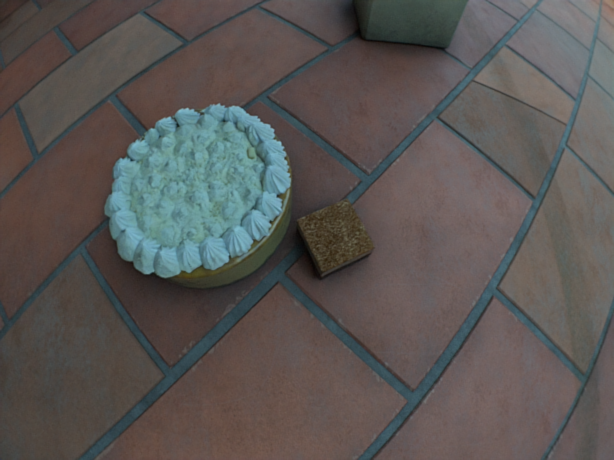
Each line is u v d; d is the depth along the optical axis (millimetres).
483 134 491
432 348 357
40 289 367
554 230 424
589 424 301
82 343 341
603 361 339
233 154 367
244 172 355
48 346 334
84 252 393
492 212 433
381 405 330
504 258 408
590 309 373
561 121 523
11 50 599
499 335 362
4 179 433
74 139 467
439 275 394
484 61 578
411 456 305
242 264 336
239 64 534
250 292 383
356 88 517
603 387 322
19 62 569
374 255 403
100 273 383
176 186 344
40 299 358
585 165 485
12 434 272
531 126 508
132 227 315
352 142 471
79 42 581
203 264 315
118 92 513
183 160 363
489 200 441
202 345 355
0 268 371
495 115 511
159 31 581
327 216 380
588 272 397
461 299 382
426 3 481
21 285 364
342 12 613
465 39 601
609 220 436
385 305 378
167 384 334
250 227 326
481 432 313
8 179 433
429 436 314
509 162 471
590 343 352
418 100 513
